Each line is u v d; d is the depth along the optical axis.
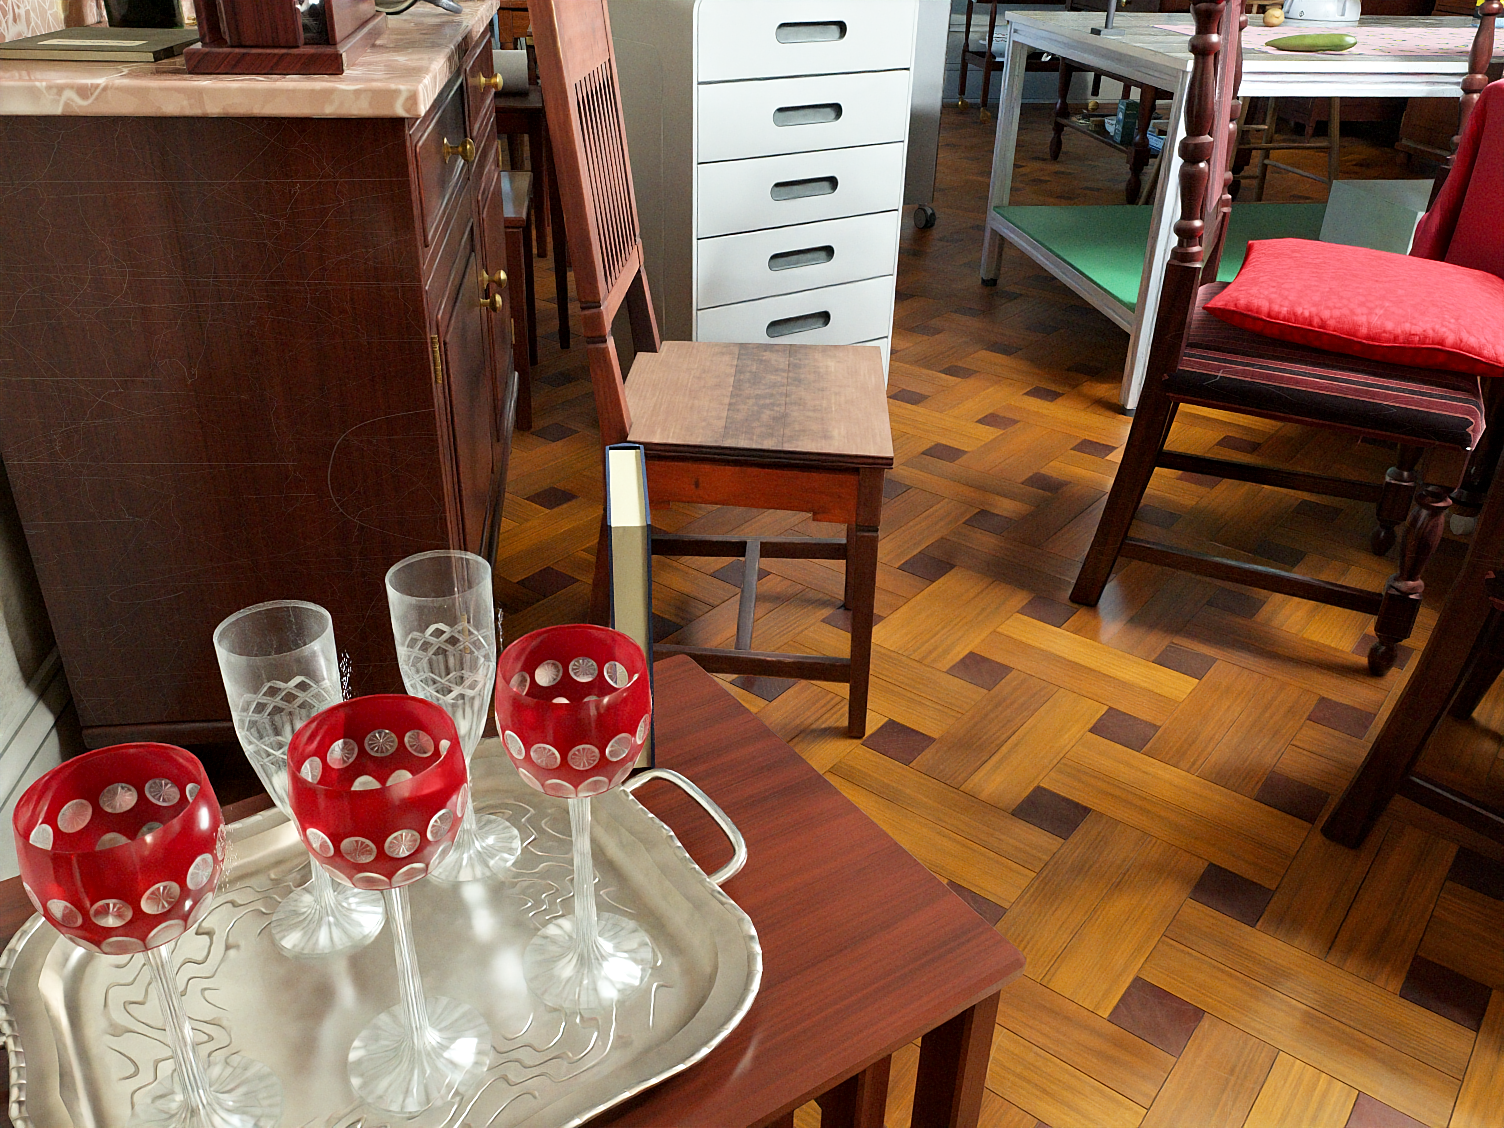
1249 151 4.675
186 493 1.270
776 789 0.820
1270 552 2.202
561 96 1.320
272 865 0.742
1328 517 2.335
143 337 1.189
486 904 0.718
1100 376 3.003
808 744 1.671
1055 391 2.904
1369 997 1.305
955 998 0.669
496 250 2.025
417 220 1.179
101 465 1.245
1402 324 1.665
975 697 1.780
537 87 3.972
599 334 1.445
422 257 1.206
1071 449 2.597
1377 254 1.898
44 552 1.283
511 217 2.399
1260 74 2.436
